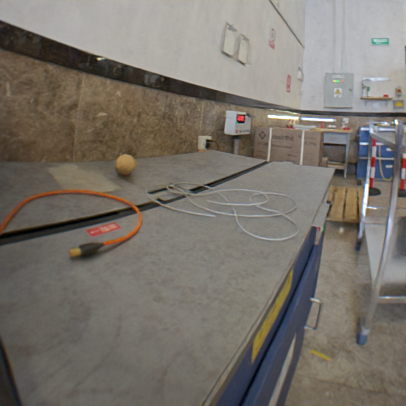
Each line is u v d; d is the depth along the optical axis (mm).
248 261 214
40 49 489
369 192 2302
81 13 656
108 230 202
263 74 2389
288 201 445
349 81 3665
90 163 424
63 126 560
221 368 67
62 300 77
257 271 195
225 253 225
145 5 969
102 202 269
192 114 1277
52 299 73
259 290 161
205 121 1395
